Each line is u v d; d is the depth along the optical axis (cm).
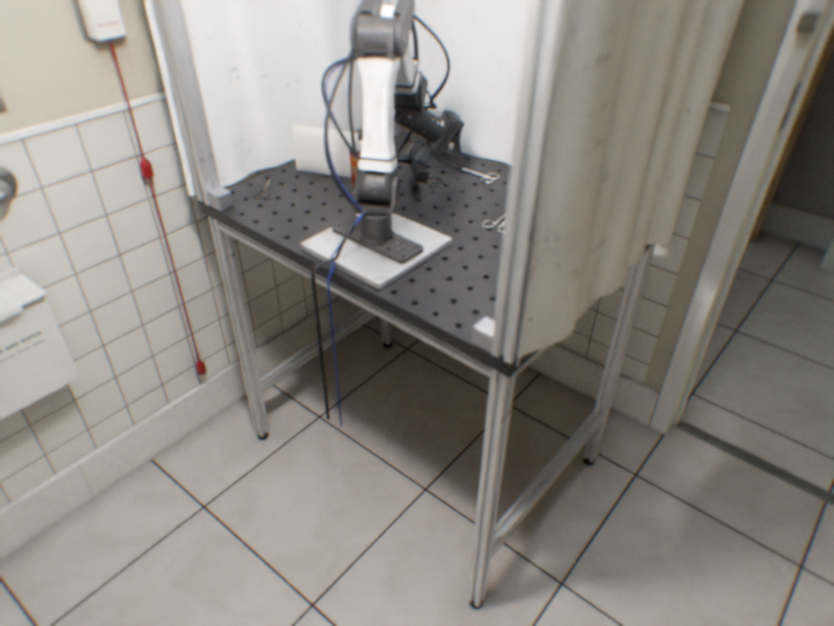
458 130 146.1
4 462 153.6
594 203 94.4
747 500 177.8
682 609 153.3
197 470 184.2
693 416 202.4
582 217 92.5
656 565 162.0
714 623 150.8
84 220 144.6
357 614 151.3
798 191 278.0
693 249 163.2
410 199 147.0
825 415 203.5
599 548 165.5
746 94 139.3
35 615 151.5
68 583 157.5
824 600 155.8
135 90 142.1
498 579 158.4
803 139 267.7
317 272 126.9
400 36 107.9
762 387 213.2
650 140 99.8
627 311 153.1
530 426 198.3
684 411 204.1
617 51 80.3
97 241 149.0
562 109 78.4
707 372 218.7
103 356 162.5
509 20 144.3
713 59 109.2
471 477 182.7
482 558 138.8
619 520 172.1
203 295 179.6
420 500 176.4
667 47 90.6
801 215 280.4
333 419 200.0
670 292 173.1
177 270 169.4
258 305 198.1
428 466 185.7
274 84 150.4
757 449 192.2
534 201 84.8
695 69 109.0
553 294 98.4
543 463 187.0
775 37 131.3
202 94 137.2
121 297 159.7
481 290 118.5
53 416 158.5
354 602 153.6
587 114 80.5
